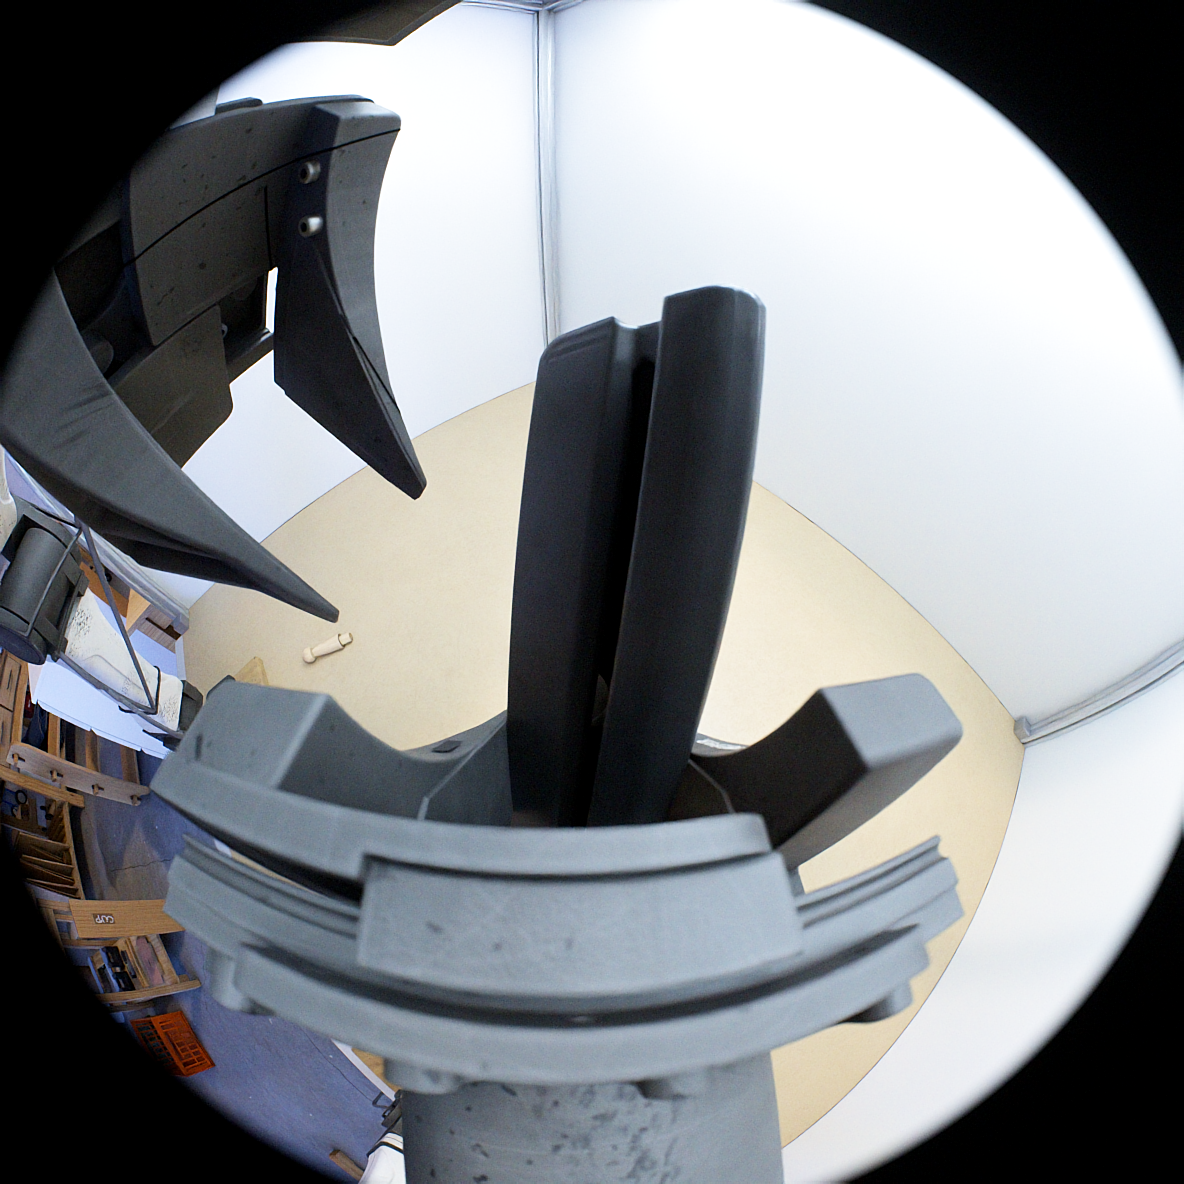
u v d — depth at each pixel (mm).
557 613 82
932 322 229
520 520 90
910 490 394
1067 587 221
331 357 71
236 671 405
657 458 55
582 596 76
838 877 292
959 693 401
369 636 449
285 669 415
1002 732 355
